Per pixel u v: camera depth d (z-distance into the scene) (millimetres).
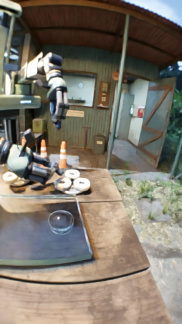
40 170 272
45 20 1344
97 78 2660
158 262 833
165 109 2333
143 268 173
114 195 365
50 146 3148
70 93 4846
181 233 1114
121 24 1432
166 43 1620
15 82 654
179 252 901
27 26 1317
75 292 130
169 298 541
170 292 580
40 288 124
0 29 422
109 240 226
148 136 2968
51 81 344
